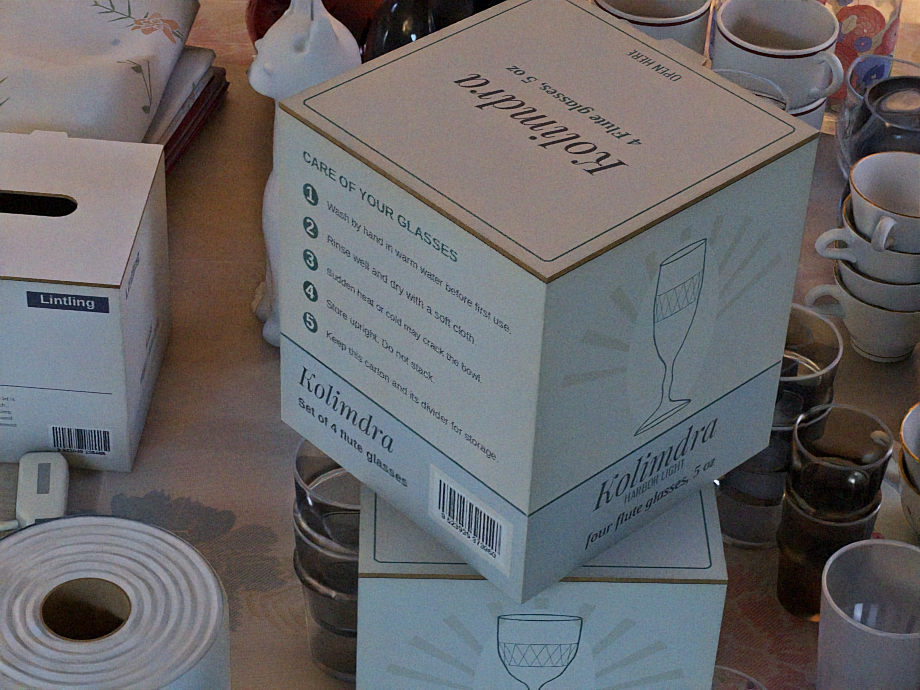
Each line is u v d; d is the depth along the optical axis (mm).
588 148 957
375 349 998
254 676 1428
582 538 1004
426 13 1758
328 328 1019
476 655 1039
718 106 987
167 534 1118
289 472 1576
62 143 1591
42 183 1553
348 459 1053
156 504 1545
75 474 1565
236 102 1931
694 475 1047
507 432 949
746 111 985
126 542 1113
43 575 1093
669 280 950
